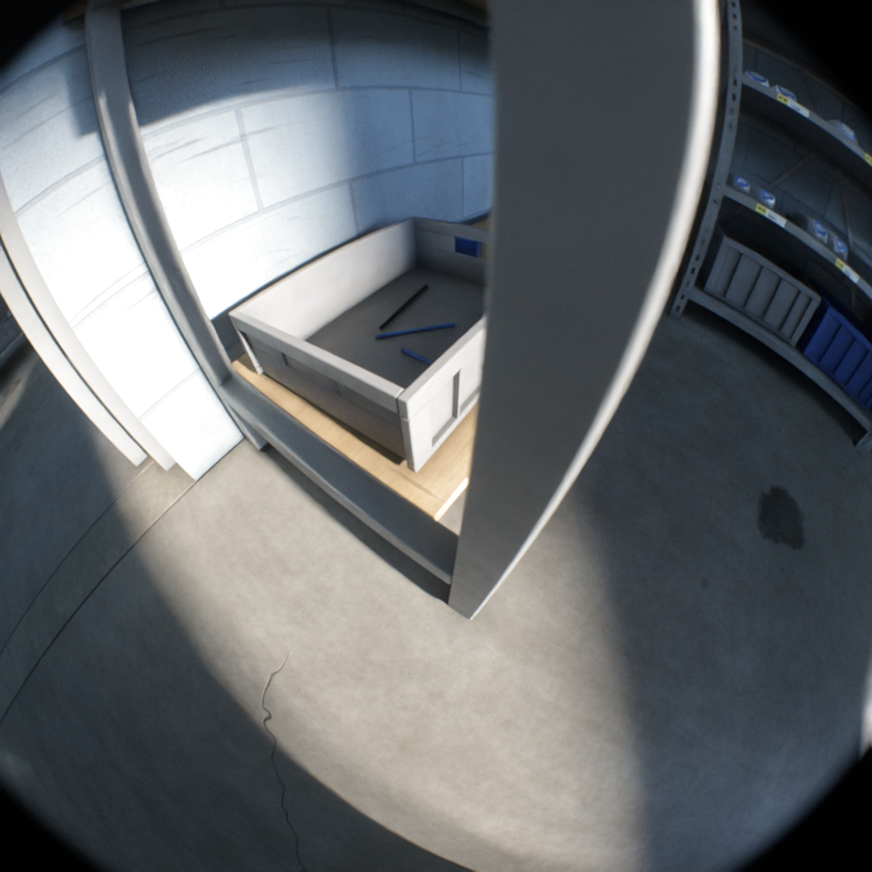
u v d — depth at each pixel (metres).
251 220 0.450
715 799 0.142
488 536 0.179
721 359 0.770
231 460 0.640
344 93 0.402
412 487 0.363
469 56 0.499
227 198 0.393
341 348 0.501
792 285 0.535
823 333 0.512
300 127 0.399
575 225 0.054
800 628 0.291
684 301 0.834
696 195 0.836
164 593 0.462
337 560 0.511
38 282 0.253
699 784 0.182
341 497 0.365
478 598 0.297
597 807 0.218
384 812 0.254
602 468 0.584
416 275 0.634
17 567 0.432
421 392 0.286
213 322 0.497
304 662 0.408
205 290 0.455
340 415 0.402
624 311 0.059
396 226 0.551
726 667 0.312
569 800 0.239
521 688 0.372
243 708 0.352
